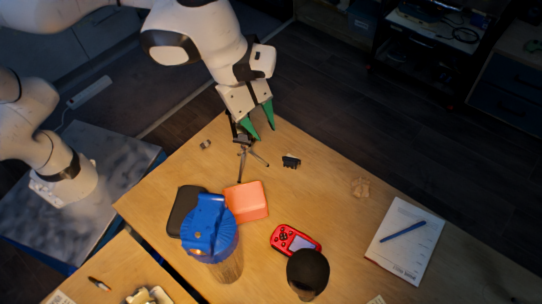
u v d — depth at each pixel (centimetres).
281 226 102.0
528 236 175.2
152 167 127.6
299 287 74.1
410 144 209.7
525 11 184.9
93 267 95.4
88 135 134.0
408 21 207.1
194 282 96.1
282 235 100.1
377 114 223.7
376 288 93.4
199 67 254.7
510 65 178.7
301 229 103.7
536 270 165.8
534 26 186.3
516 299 88.9
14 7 59.7
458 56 192.1
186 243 70.3
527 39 180.7
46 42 214.2
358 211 106.3
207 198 75.9
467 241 99.7
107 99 240.0
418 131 214.9
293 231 101.0
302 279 73.1
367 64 250.1
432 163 201.6
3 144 89.2
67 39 222.8
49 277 172.4
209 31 60.4
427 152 206.0
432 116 221.1
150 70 254.9
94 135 133.9
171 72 252.9
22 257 178.7
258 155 119.3
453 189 191.6
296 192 110.8
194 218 73.6
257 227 104.6
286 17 278.2
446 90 212.2
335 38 267.6
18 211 116.6
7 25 63.0
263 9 283.2
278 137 123.3
